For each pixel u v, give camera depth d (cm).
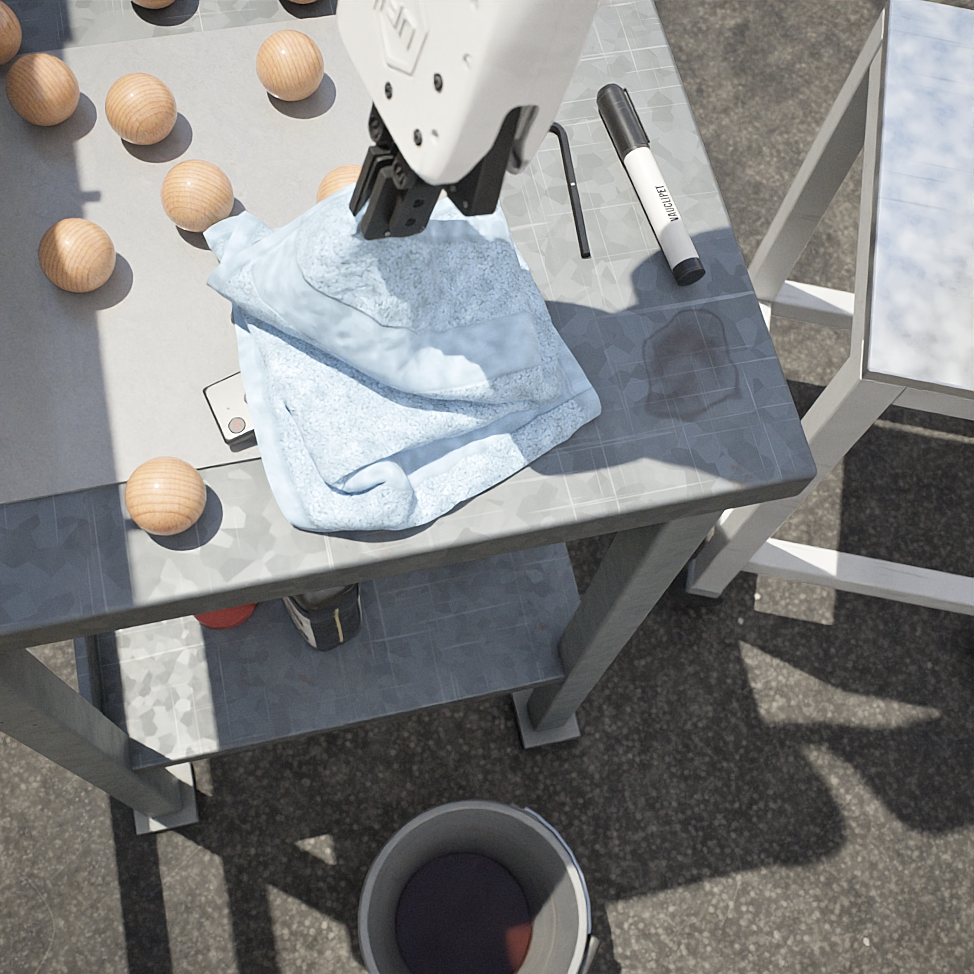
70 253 62.3
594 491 63.7
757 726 147.1
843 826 143.4
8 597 59.3
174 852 136.7
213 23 73.2
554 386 61.6
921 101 100.4
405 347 58.3
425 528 62.3
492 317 61.6
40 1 72.9
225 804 139.0
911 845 143.2
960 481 161.6
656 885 139.3
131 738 111.8
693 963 136.5
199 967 132.5
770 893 140.0
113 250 64.2
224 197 65.2
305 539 61.5
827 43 188.0
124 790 116.6
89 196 67.8
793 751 146.3
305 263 56.1
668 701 147.4
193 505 58.9
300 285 56.7
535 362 60.5
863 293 96.1
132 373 64.0
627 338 67.3
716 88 183.1
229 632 116.1
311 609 101.7
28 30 72.0
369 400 60.7
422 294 57.6
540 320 64.3
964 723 149.2
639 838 141.1
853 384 93.5
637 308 68.1
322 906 135.7
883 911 140.2
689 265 67.4
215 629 116.1
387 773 141.7
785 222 130.8
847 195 177.5
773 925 138.7
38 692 81.6
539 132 45.1
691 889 139.5
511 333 61.1
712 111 181.4
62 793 138.1
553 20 40.4
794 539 156.6
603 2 76.2
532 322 62.2
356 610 109.6
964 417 95.0
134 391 63.6
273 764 141.1
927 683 150.8
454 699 115.4
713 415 65.9
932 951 138.9
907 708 149.4
